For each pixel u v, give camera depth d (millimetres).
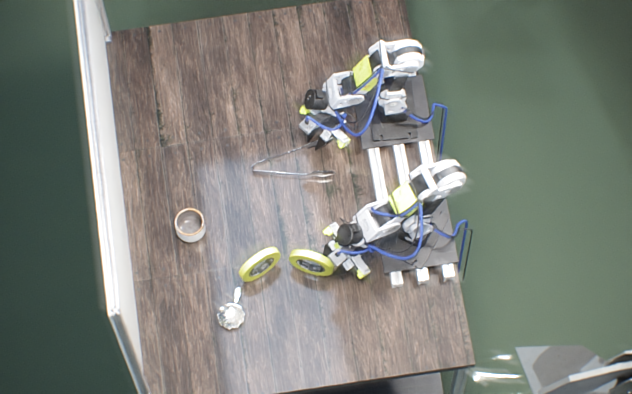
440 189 4445
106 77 4885
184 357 4673
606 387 4364
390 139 4868
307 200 4846
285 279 4755
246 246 4795
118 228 4502
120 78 5001
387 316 4710
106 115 4662
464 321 4702
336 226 4668
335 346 4679
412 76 4951
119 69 5012
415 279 4751
